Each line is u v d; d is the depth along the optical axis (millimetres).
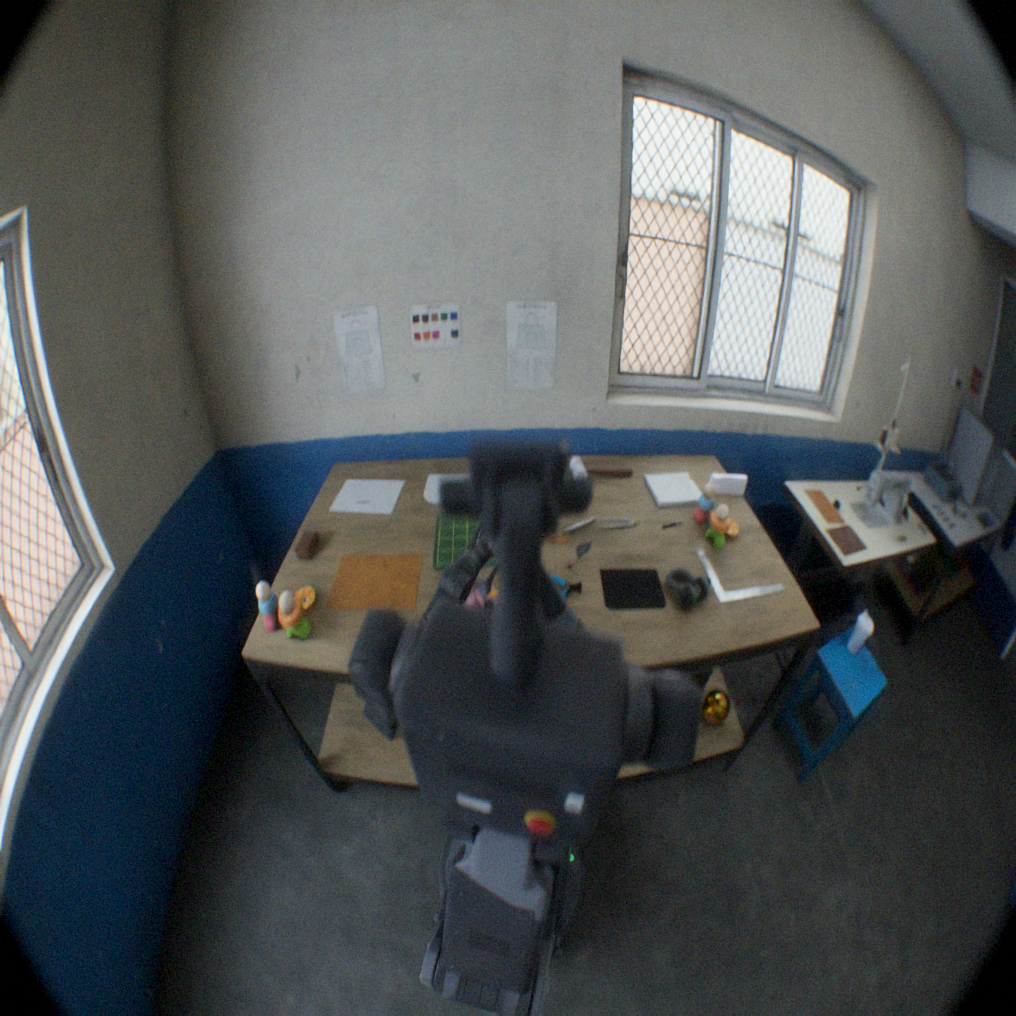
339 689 1508
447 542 1241
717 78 915
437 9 841
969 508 1341
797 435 1640
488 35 904
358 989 784
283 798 1280
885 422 1572
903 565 1754
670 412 1597
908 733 1120
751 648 906
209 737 1356
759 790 1251
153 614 1097
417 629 518
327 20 800
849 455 1692
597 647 463
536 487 332
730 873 1031
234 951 731
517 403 1577
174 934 645
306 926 914
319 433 1611
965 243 837
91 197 537
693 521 1297
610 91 998
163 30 528
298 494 1762
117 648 856
